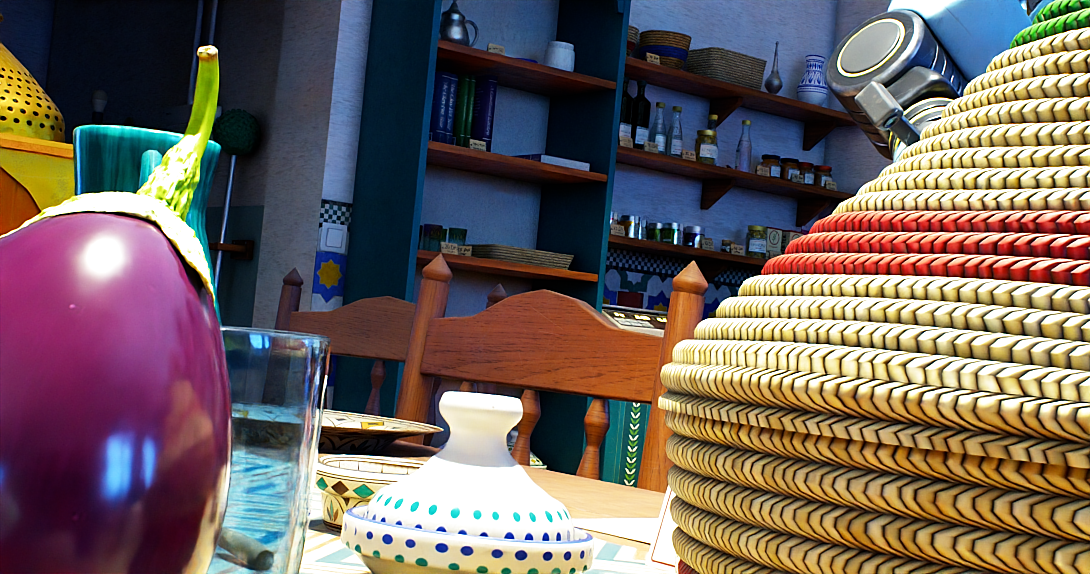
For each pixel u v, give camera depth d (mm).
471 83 4500
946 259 351
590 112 4773
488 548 560
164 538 326
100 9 6119
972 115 402
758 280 406
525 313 1533
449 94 4467
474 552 559
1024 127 381
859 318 350
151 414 327
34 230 349
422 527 571
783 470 352
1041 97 388
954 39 1104
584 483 1201
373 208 4419
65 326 326
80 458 315
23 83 1244
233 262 4967
